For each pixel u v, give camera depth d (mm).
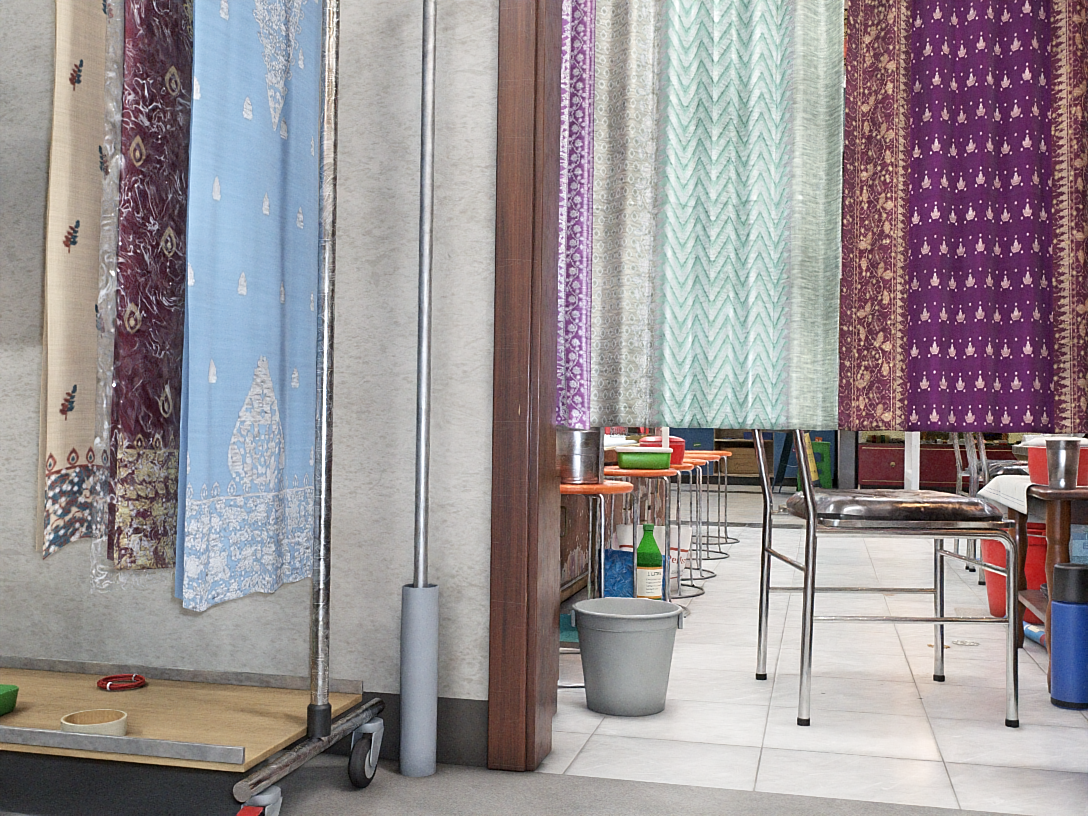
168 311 1556
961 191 2038
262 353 1603
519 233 1866
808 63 2095
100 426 1585
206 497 1489
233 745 1509
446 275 1906
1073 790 1803
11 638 2089
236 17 1540
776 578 4205
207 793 1729
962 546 5409
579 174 2056
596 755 1954
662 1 2172
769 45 2125
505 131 1874
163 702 1728
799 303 2065
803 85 2087
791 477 10258
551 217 1929
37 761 1875
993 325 2000
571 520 3610
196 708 1696
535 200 1871
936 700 2379
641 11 2170
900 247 2042
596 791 1765
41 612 2075
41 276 2085
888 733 2120
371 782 1792
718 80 2122
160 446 1542
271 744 1516
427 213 1852
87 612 2053
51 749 1496
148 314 1500
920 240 2042
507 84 1874
